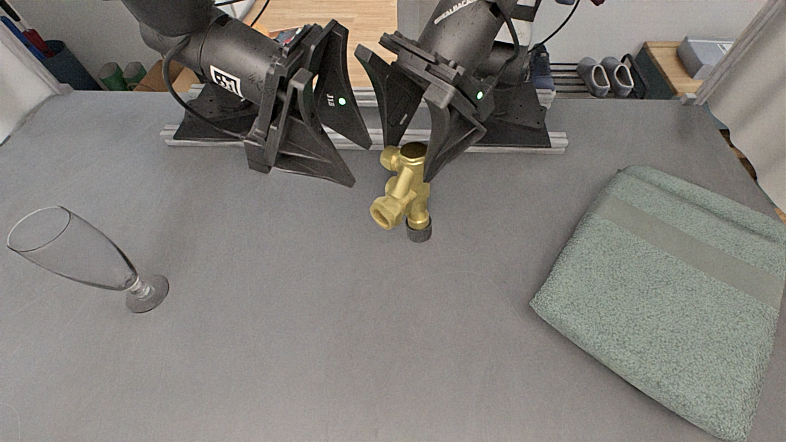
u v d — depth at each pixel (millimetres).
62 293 512
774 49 599
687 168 634
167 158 669
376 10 2768
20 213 598
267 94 279
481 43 279
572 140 681
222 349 463
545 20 1550
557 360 448
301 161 328
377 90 322
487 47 289
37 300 507
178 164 660
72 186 632
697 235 467
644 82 1486
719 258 446
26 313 496
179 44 268
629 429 404
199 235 567
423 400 424
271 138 290
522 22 509
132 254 548
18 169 658
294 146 312
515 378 437
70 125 729
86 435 409
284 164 323
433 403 422
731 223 477
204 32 270
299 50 275
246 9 2743
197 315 490
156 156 673
